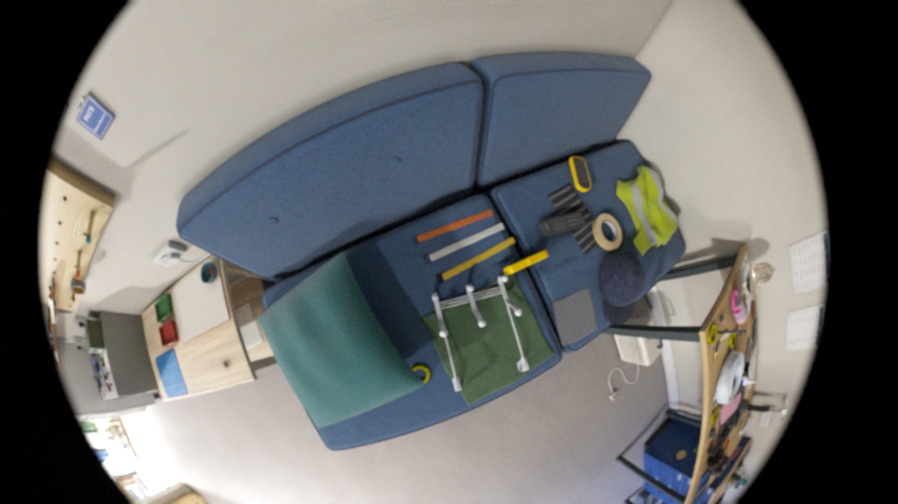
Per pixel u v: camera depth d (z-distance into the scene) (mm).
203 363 584
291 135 396
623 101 634
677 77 418
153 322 601
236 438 871
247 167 385
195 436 818
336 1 231
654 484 430
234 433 880
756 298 318
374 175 572
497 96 487
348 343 516
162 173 299
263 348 897
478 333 650
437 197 789
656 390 938
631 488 734
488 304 667
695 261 685
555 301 667
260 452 865
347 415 528
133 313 562
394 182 630
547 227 691
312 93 405
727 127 309
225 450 831
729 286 339
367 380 507
